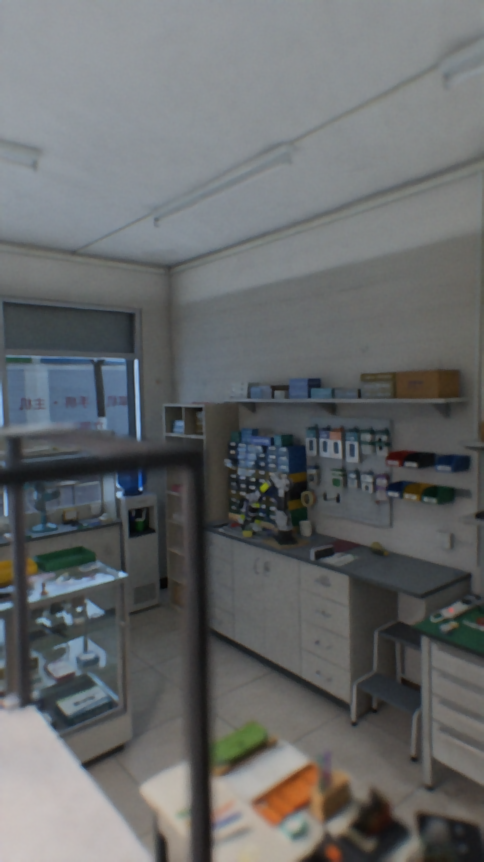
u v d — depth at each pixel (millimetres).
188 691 1061
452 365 2998
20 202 3330
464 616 2638
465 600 2700
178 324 5026
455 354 2981
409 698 2899
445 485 3073
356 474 3482
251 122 2386
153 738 2984
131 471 935
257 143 2586
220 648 3979
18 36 1812
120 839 1361
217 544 3984
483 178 2806
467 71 1923
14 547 1874
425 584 2812
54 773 1596
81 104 2222
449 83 1977
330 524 3747
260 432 4244
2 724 1836
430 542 3168
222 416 4325
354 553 3350
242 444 4133
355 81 2095
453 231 2951
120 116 2318
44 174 2913
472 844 1538
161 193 3205
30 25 1759
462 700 2415
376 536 3457
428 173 3003
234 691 3418
